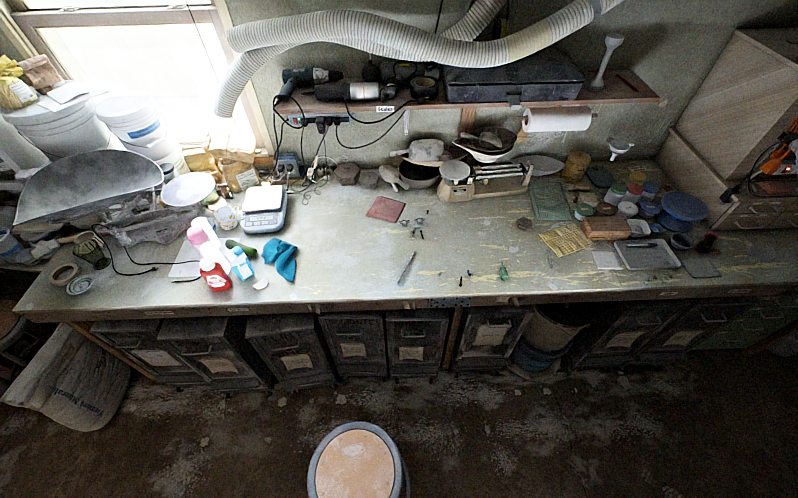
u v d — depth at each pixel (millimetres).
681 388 2067
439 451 1879
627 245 1560
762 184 1518
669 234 1618
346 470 1320
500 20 1381
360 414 2002
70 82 1512
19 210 1384
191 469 1843
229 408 2033
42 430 1973
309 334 1552
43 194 1422
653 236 1612
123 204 1429
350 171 1855
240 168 1762
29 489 1798
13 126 1514
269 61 1513
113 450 1905
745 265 1501
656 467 1819
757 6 1417
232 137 1710
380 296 1430
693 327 1731
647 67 1587
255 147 1802
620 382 2095
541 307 1624
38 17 1388
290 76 1480
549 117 1492
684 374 2119
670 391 2058
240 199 1812
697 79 1637
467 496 1752
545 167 1911
